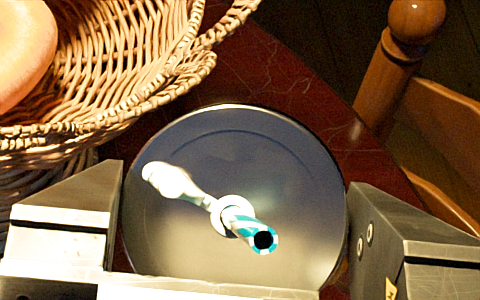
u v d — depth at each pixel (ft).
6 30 2.250
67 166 2.685
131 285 0.948
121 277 0.952
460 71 6.370
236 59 3.024
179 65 2.089
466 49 6.466
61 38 2.473
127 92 2.315
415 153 6.022
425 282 0.979
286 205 1.247
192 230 1.258
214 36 2.076
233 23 2.064
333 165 1.241
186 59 2.106
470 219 3.031
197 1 2.234
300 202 1.245
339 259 1.240
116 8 2.477
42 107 2.360
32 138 2.017
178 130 1.260
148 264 1.262
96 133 2.111
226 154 1.255
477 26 6.574
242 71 3.003
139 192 1.264
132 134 2.857
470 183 2.928
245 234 1.041
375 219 1.130
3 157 2.060
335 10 6.543
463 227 3.035
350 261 1.243
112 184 1.141
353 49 6.389
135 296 0.940
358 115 2.964
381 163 2.876
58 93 2.393
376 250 1.110
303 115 2.939
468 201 5.879
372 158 2.882
